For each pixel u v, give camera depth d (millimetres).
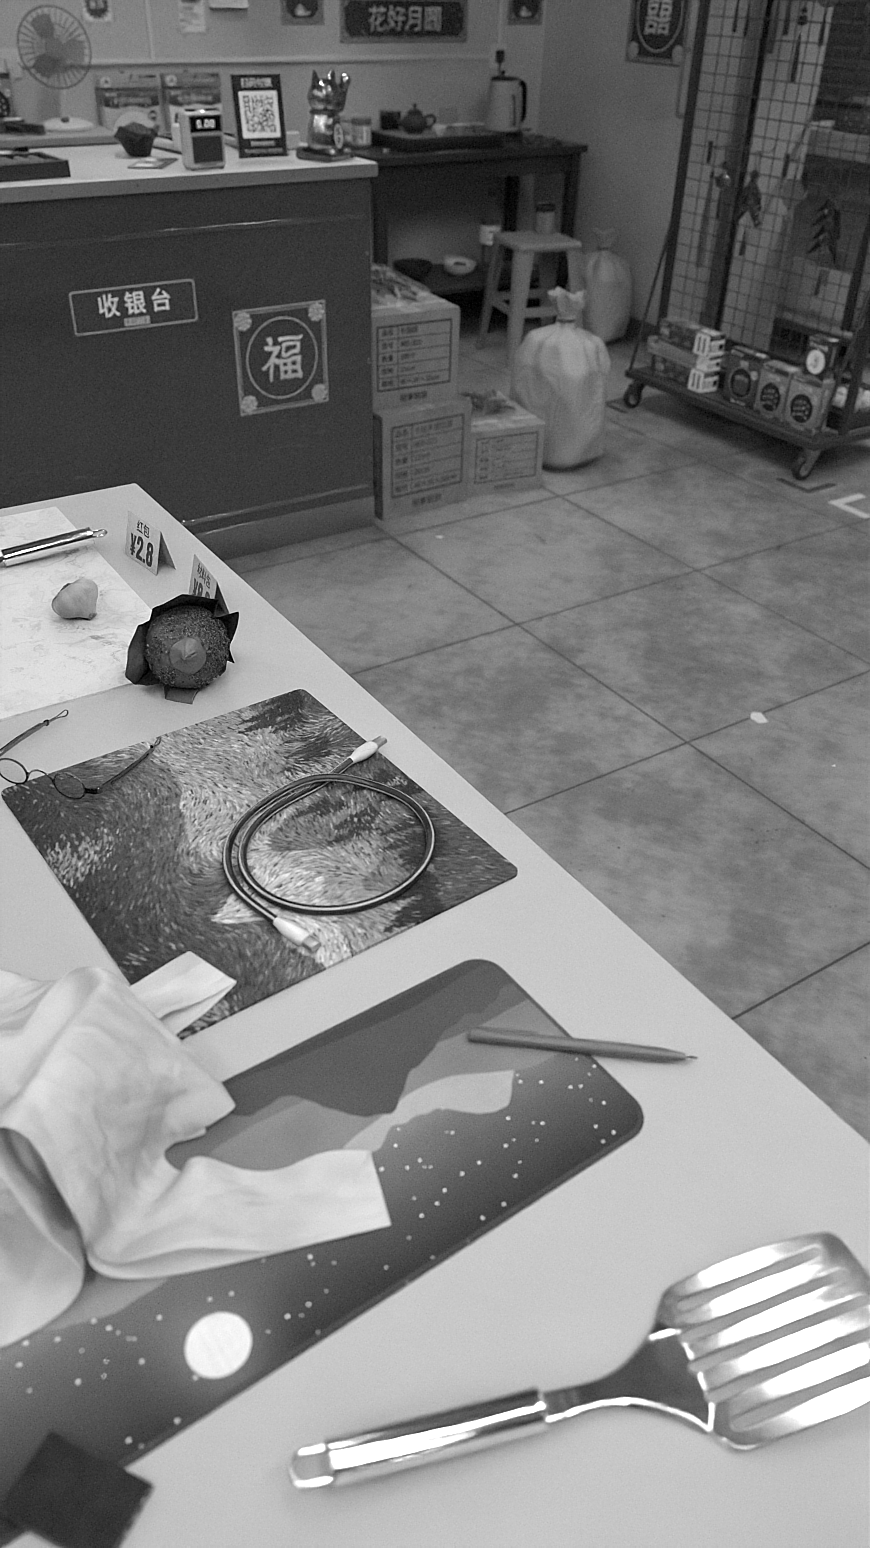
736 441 3842
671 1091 663
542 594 2867
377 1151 623
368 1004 713
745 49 3949
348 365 2896
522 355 3455
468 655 2604
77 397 2562
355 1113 644
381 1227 586
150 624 998
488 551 3072
